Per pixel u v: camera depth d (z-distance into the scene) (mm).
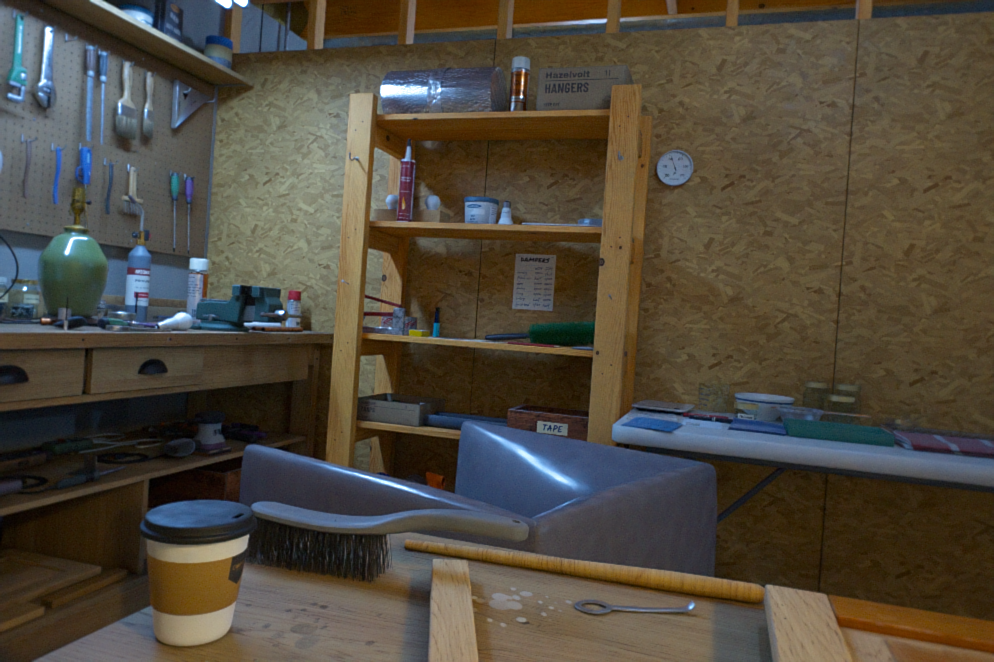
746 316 2376
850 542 2273
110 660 545
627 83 2227
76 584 1868
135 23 2358
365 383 2793
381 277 2779
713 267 2410
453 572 727
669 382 2448
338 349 2413
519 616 678
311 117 2882
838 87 2303
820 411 2107
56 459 2099
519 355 2608
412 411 2399
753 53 2382
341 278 2414
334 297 2839
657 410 2233
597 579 790
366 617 653
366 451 2787
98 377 1799
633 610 706
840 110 2300
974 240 2183
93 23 2375
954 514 2188
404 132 2571
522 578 779
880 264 2259
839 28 2305
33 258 2275
